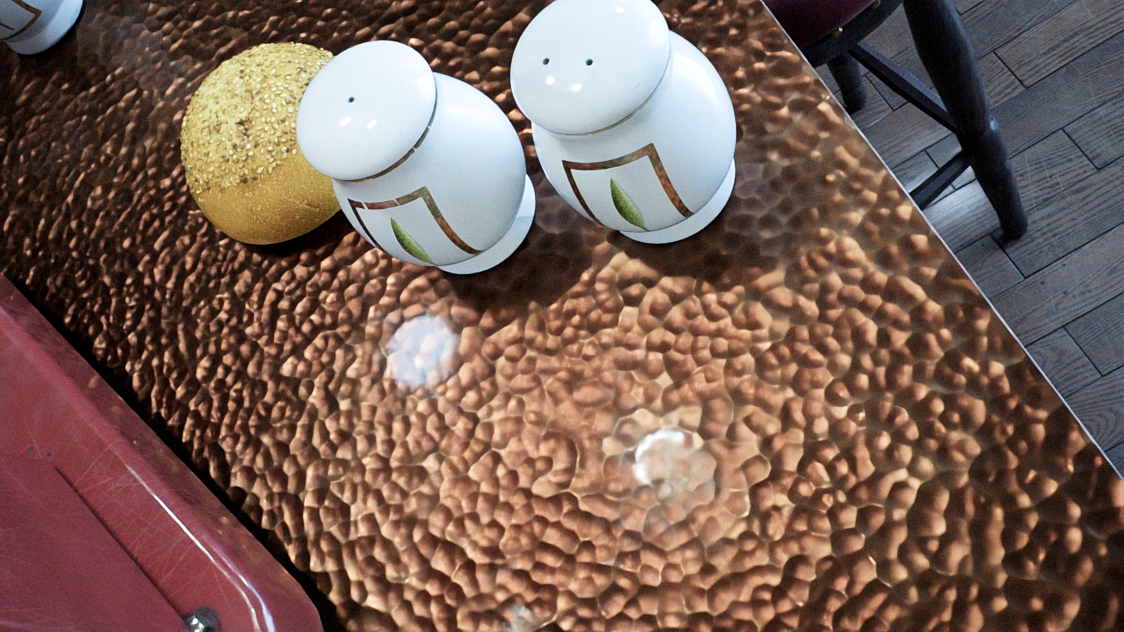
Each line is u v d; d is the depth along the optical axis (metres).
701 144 0.275
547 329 0.322
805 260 0.299
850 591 0.264
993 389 0.268
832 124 0.311
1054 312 1.275
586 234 0.329
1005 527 0.256
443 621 0.301
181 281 0.386
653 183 0.275
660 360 0.305
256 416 0.351
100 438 0.320
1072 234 1.300
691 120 0.270
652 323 0.310
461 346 0.332
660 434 0.297
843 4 0.747
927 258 0.287
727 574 0.277
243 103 0.353
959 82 1.007
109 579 0.273
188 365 0.370
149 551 0.298
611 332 0.314
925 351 0.278
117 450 0.316
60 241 0.418
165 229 0.398
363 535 0.321
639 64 0.253
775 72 0.325
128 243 0.403
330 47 0.400
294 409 0.347
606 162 0.270
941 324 0.279
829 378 0.285
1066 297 1.276
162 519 0.300
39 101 0.454
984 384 0.270
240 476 0.345
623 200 0.279
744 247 0.308
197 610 0.283
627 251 0.322
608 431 0.303
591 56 0.255
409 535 0.315
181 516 0.299
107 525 0.306
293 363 0.354
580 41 0.258
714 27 0.339
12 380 0.342
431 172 0.288
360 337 0.347
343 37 0.400
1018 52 1.410
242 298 0.372
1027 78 1.392
